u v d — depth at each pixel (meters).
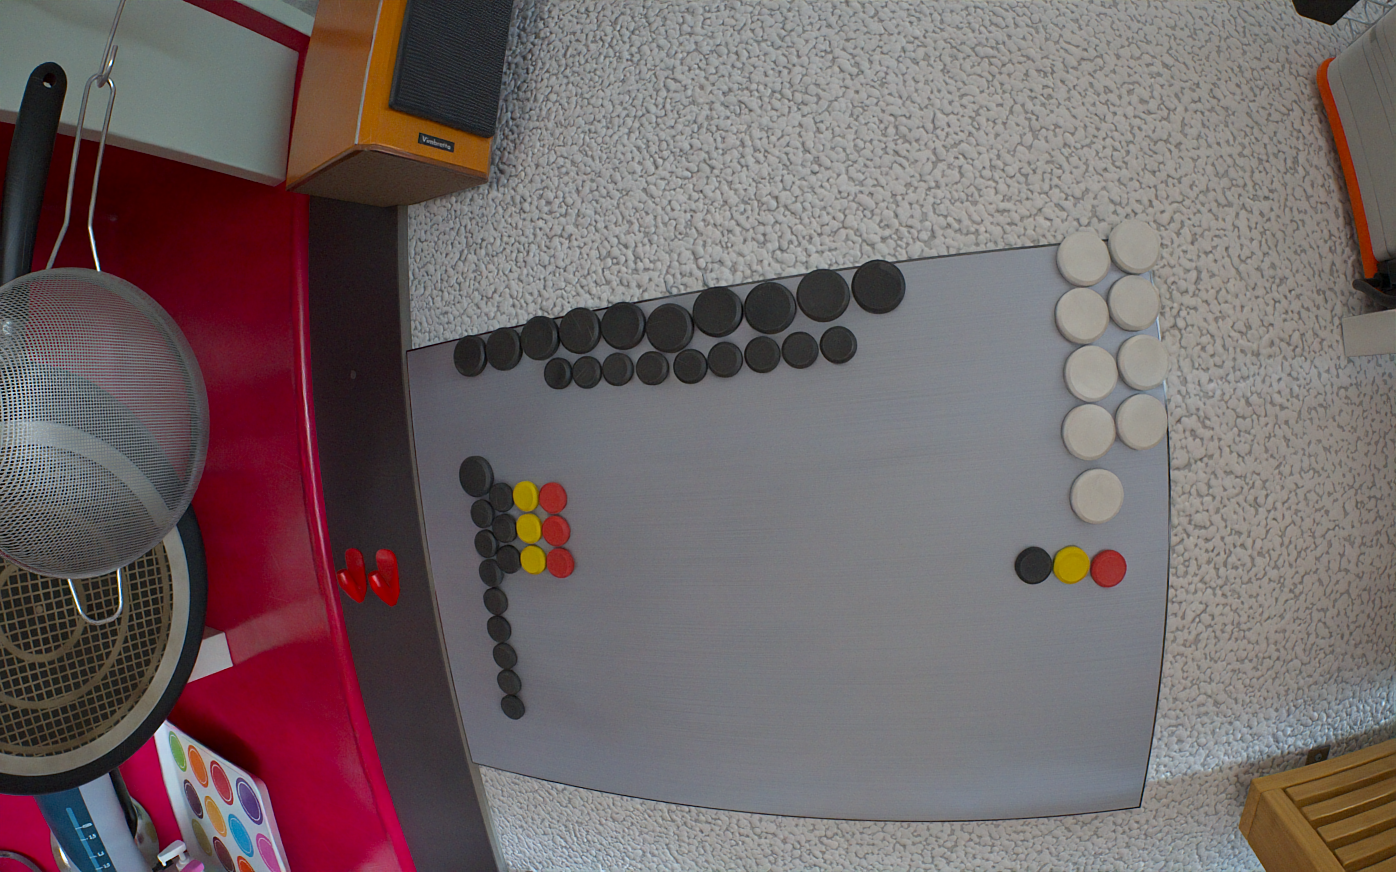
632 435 0.398
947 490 0.334
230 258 0.554
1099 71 0.291
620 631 0.410
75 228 0.609
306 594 0.525
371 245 0.477
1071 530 0.310
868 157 0.346
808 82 0.354
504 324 0.439
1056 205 0.310
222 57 0.415
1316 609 0.257
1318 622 0.257
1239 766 0.275
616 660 0.413
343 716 0.523
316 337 0.508
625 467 0.401
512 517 0.433
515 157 0.430
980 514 0.328
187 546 0.298
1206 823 0.281
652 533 0.397
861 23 0.339
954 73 0.323
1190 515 0.291
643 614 0.403
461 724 0.476
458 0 0.331
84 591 0.223
